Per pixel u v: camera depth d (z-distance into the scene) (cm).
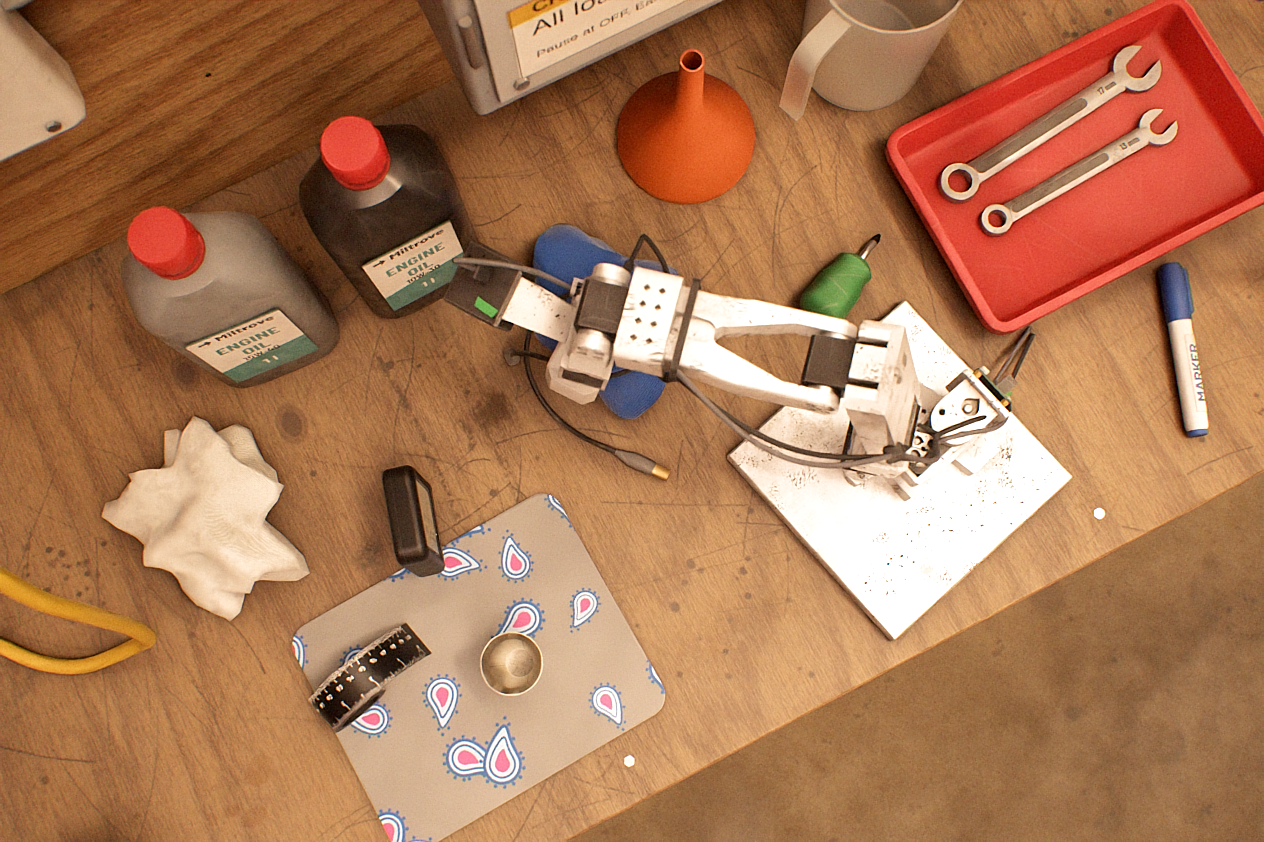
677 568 91.7
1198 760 171.3
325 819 88.8
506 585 91.3
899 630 89.4
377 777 89.0
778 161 97.3
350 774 89.3
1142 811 170.2
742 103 96.8
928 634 90.8
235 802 89.0
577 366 72.0
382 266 83.3
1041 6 99.4
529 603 91.1
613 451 92.5
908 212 96.5
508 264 73.3
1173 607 175.0
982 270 95.3
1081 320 94.8
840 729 172.4
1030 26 99.1
